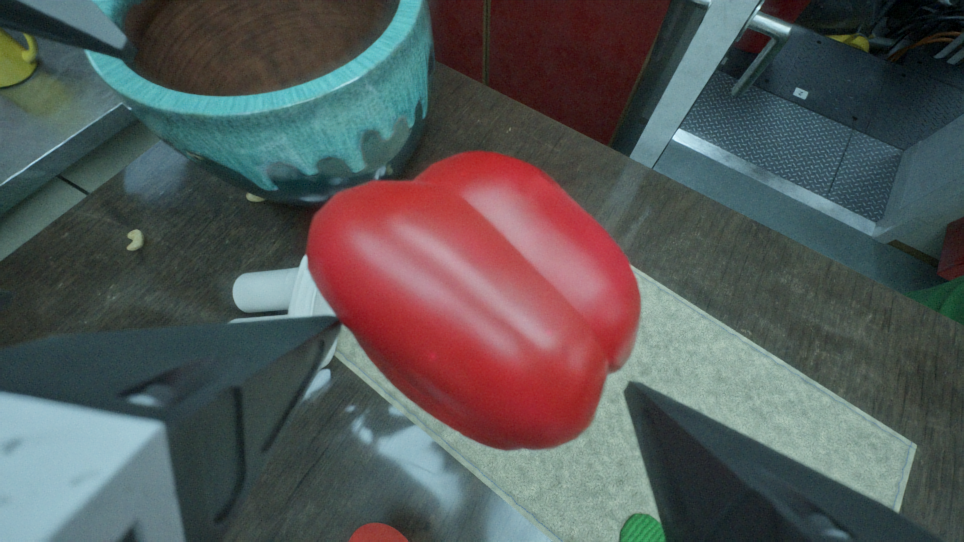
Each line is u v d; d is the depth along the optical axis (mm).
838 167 1689
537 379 80
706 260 469
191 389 61
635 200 502
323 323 100
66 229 470
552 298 84
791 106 1826
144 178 502
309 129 306
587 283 87
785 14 1777
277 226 477
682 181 1639
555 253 87
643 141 622
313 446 379
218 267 454
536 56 1272
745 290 454
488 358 77
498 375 78
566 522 354
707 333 428
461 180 92
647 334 427
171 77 402
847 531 60
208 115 281
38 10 92
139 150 645
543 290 84
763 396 402
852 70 1935
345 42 504
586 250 89
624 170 521
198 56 433
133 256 458
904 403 406
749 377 410
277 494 362
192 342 70
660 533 348
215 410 56
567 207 93
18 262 452
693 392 403
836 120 1796
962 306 606
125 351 61
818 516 61
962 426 398
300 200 400
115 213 481
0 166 511
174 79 406
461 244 81
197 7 416
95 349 60
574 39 1148
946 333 437
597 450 379
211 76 449
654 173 520
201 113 281
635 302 93
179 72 413
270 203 490
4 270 447
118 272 449
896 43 2587
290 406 87
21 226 570
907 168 1623
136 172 506
